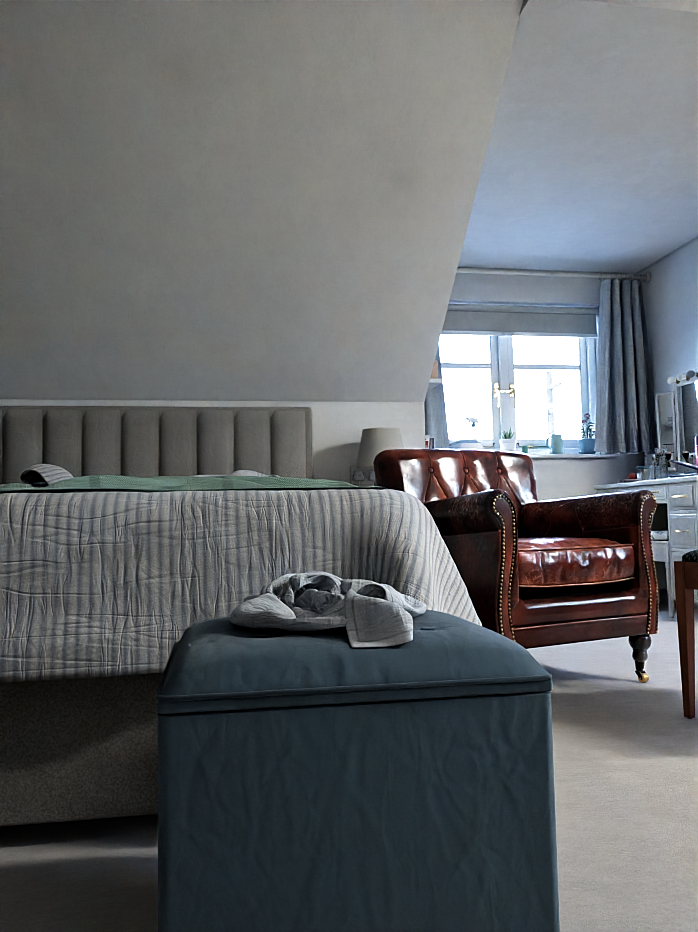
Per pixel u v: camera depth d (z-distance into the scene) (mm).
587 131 3270
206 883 838
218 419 3450
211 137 2670
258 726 859
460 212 2995
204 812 843
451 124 2740
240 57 2496
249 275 3084
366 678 889
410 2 2440
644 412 4913
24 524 1349
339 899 860
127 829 1417
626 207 4087
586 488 5041
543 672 925
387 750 881
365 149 2767
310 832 860
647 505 2598
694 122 3212
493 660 922
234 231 2937
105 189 2758
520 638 2312
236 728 855
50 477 2190
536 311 5116
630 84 2919
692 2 2505
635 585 2571
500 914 889
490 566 2335
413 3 2443
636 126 3236
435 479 2917
